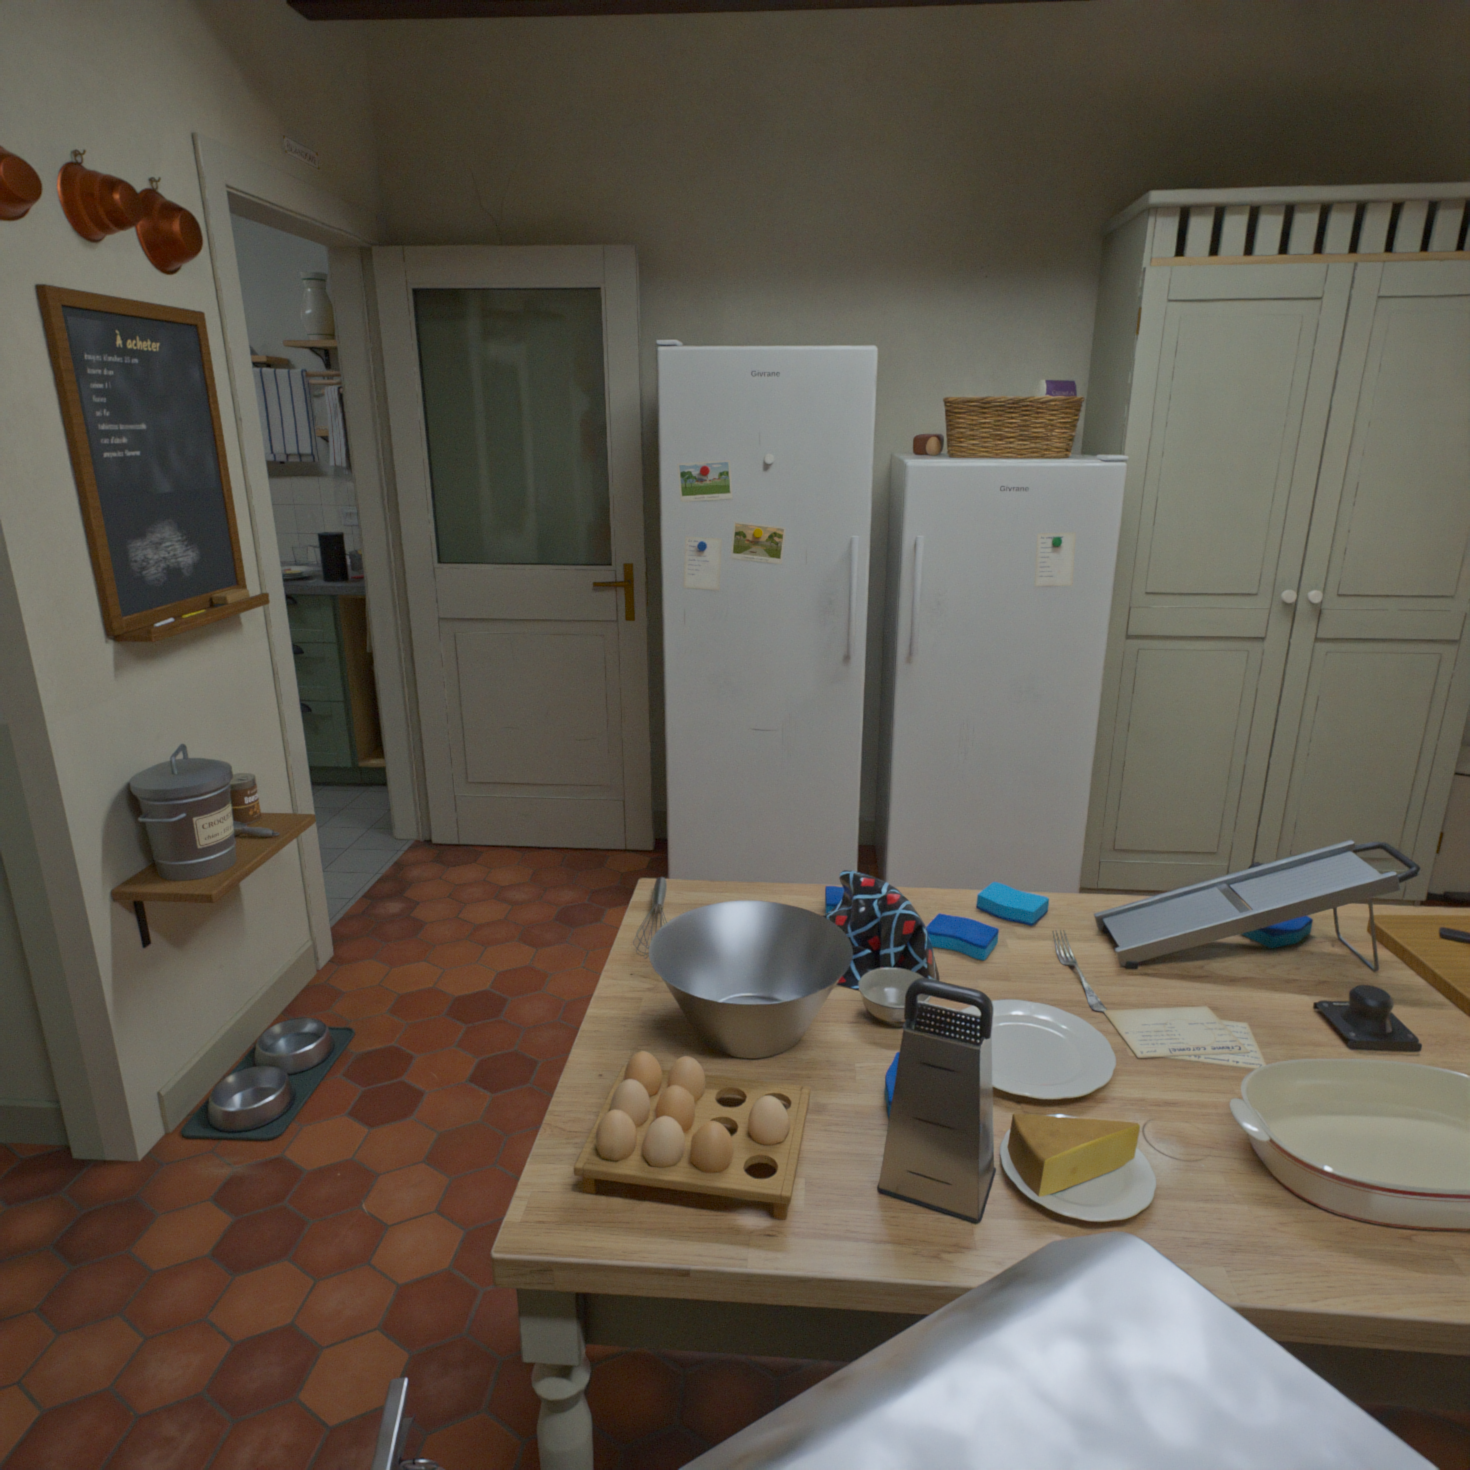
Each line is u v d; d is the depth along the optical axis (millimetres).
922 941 1414
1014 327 3290
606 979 1476
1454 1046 1329
